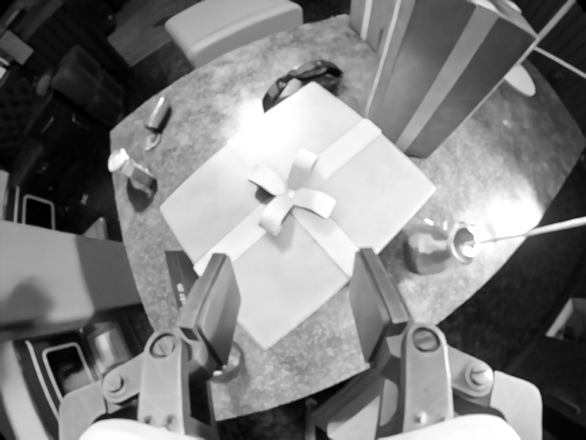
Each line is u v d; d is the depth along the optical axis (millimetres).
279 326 152
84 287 226
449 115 170
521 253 865
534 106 267
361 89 296
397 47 125
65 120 908
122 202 300
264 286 158
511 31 60
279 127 181
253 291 158
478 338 819
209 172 179
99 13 1420
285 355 239
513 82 267
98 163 1247
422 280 240
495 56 85
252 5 542
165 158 305
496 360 768
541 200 234
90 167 1255
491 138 264
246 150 179
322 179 168
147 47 1511
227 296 79
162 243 279
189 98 325
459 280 234
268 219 149
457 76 122
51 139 917
